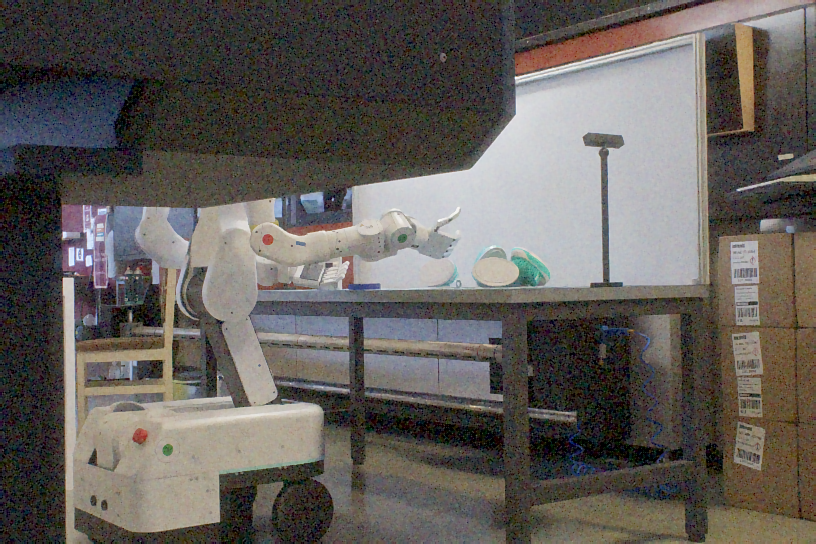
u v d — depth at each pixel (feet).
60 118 2.862
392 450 15.704
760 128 12.431
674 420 13.088
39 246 2.907
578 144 11.345
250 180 3.386
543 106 11.767
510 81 3.020
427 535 10.400
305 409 10.047
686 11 13.251
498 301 8.800
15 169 2.428
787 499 10.964
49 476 2.913
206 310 10.225
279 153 2.795
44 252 2.915
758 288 11.198
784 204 11.368
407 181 13.800
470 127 3.001
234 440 9.563
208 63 2.482
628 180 10.790
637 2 15.590
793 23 12.086
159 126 2.545
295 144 2.786
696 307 9.970
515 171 12.142
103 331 23.945
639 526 10.633
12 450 2.858
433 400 16.442
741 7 12.624
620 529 10.518
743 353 11.359
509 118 3.032
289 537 9.913
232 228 10.137
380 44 2.763
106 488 9.607
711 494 12.144
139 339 17.344
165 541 9.179
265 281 11.069
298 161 2.887
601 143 9.390
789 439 10.944
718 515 11.071
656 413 13.249
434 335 17.349
